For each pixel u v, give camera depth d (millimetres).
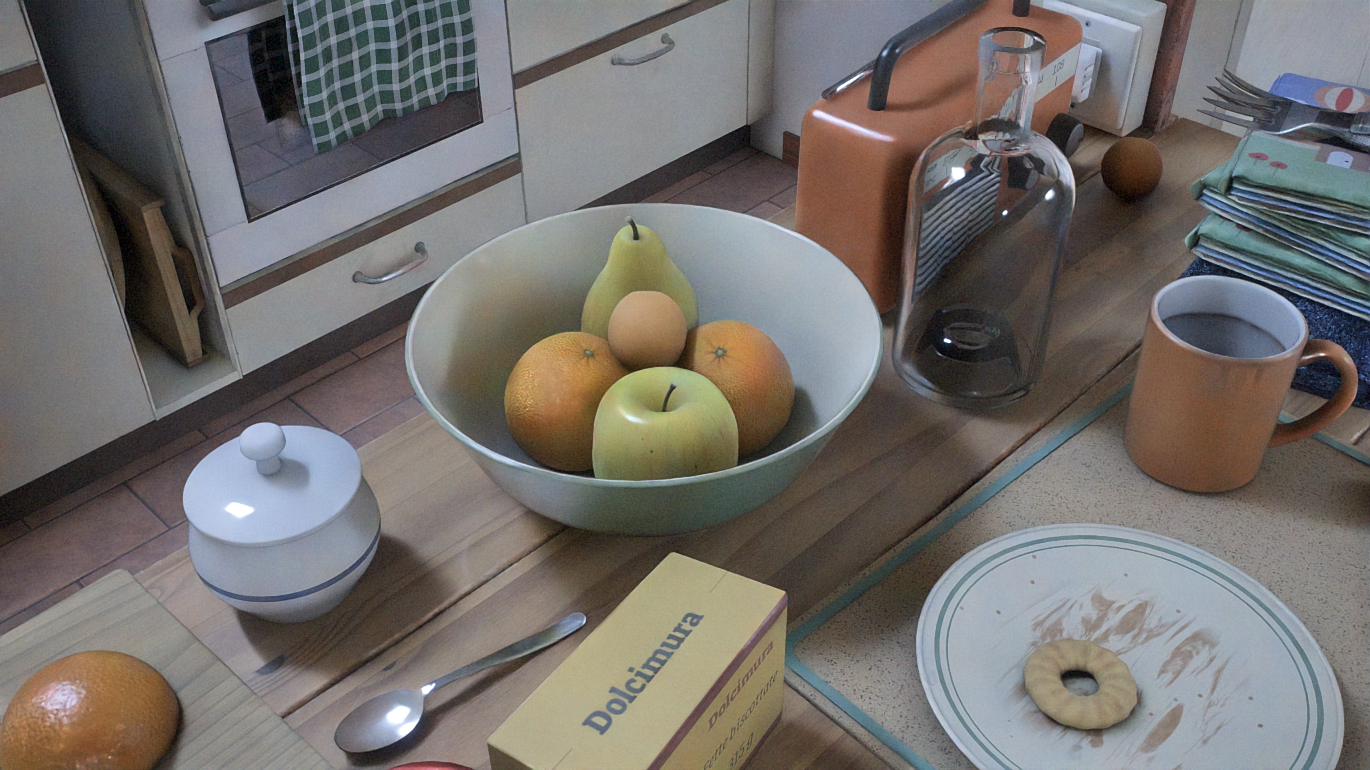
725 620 569
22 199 1797
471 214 2392
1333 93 892
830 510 742
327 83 1978
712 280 810
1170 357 705
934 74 860
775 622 578
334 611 689
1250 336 751
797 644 662
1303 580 692
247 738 605
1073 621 661
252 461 658
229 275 2083
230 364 2187
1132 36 1010
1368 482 749
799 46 2751
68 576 1983
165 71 1863
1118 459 767
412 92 2092
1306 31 2263
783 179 2872
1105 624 659
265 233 2097
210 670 636
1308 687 618
